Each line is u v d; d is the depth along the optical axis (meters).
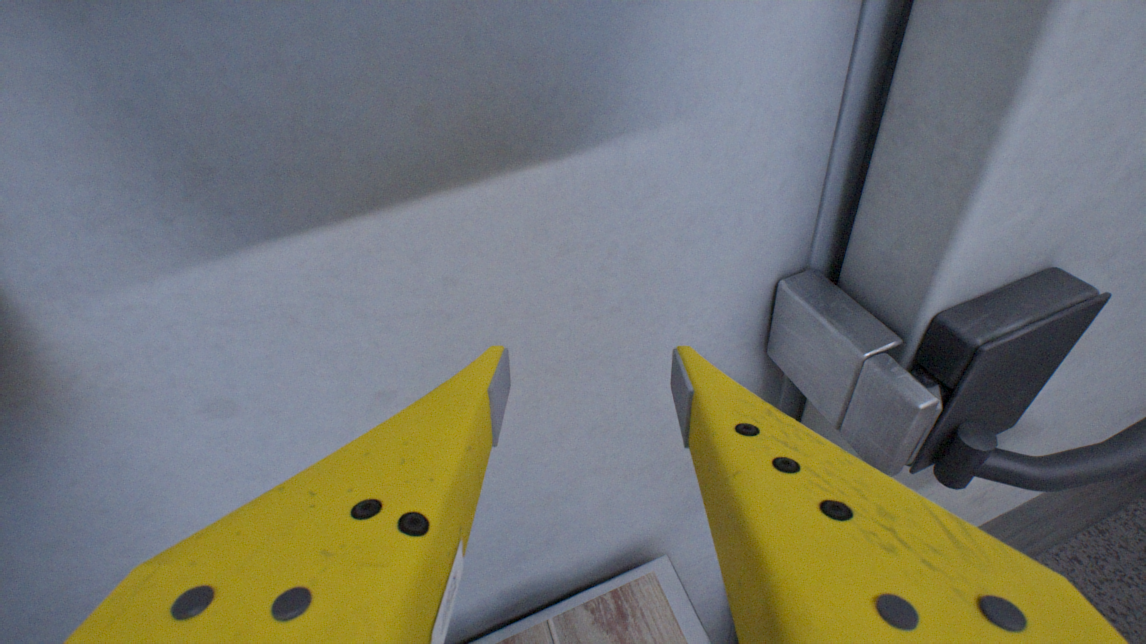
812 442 0.096
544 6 0.219
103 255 0.218
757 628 0.072
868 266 0.341
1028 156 0.250
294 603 0.063
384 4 0.199
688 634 0.518
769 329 0.420
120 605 0.064
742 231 0.341
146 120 0.195
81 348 0.238
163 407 0.271
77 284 0.221
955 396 0.316
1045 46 0.211
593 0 0.224
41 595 0.321
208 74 0.193
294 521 0.077
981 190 0.256
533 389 0.364
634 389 0.405
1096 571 1.152
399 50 0.210
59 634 0.347
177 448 0.290
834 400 0.360
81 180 0.199
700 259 0.343
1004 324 0.297
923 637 0.059
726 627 0.945
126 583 0.067
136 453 0.282
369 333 0.288
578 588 0.603
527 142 0.252
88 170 0.198
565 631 0.533
